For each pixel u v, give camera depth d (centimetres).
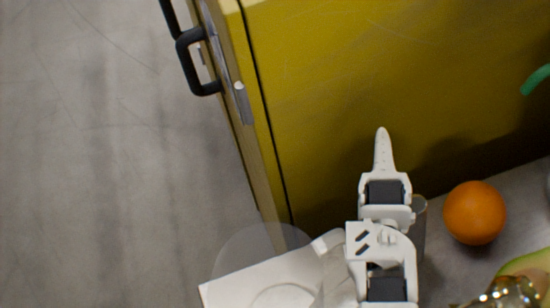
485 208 94.5
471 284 97.7
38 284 200.7
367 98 94.2
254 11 76.1
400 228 76.3
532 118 111.7
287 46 81.9
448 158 112.9
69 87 233.1
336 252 102.1
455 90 99.2
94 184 214.4
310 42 82.6
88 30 244.0
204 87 137.4
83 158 219.3
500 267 98.4
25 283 201.3
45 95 232.6
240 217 203.7
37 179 217.5
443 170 115.4
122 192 212.0
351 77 89.8
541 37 96.1
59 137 224.0
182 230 203.8
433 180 116.8
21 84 236.0
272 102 88.6
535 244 99.4
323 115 94.0
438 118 103.2
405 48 88.8
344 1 79.2
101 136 222.4
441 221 102.6
